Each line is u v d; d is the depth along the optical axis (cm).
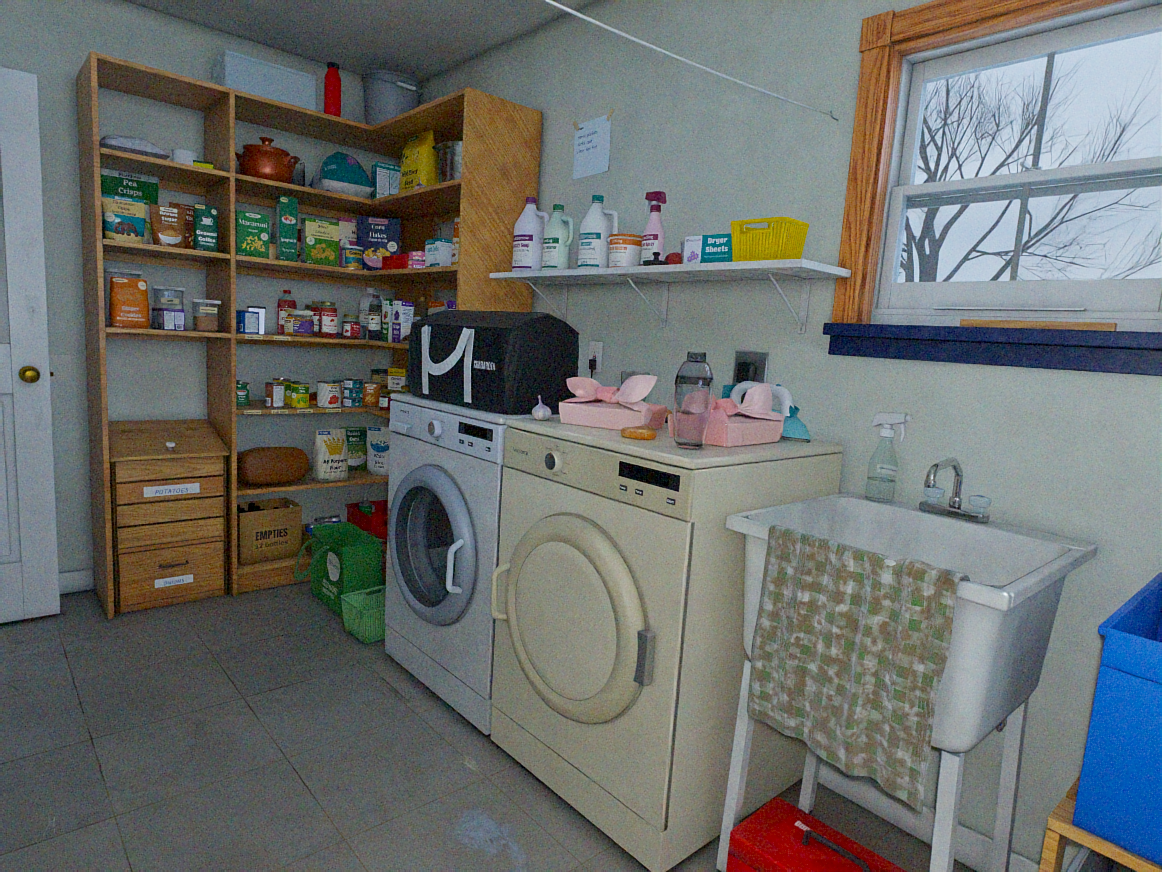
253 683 233.1
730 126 213.1
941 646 116.1
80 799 172.9
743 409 177.3
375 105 323.4
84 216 272.7
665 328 236.4
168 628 269.4
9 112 242.3
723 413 171.4
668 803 156.3
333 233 313.4
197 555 295.0
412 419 233.2
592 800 173.8
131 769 185.4
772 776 186.6
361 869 156.6
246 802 175.7
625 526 160.3
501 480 198.8
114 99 282.5
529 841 168.7
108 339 293.1
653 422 186.8
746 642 151.1
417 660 239.6
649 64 236.4
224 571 303.6
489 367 201.1
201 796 176.8
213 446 296.1
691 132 224.4
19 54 261.6
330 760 194.8
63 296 281.0
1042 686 157.4
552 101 274.9
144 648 252.2
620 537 161.7
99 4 274.9
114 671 234.9
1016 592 111.6
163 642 257.7
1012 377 159.1
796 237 182.6
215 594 302.5
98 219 252.8
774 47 200.6
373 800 179.6
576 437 171.4
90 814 168.0
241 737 202.7
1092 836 108.2
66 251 279.5
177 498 287.1
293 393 312.5
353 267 320.1
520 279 260.0
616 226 235.0
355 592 282.1
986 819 167.5
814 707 135.3
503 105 266.1
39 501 264.1
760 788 183.2
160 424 304.0
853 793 191.6
